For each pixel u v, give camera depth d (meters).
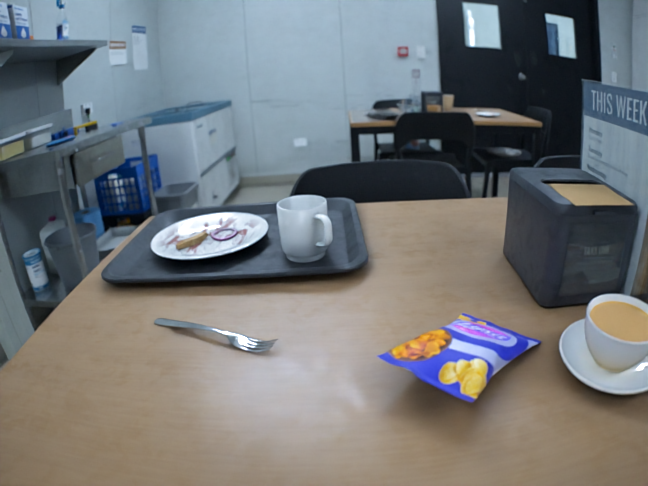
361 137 3.825
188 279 0.616
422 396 0.388
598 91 0.526
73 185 1.484
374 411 0.376
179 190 2.713
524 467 0.283
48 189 1.491
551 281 0.486
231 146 3.648
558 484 0.255
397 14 3.379
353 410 0.379
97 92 2.499
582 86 3.577
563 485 0.253
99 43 1.909
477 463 0.299
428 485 0.286
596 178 0.546
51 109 1.973
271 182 4.004
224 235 0.803
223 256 0.725
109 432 0.343
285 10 3.389
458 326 0.432
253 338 0.500
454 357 0.364
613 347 0.329
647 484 0.234
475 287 0.577
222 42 3.503
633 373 0.344
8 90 1.556
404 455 0.321
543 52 3.482
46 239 1.662
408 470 0.304
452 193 1.065
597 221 0.449
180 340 0.499
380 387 0.407
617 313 0.378
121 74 2.829
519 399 0.363
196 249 0.746
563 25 6.409
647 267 0.467
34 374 0.413
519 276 0.593
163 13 3.374
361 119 2.468
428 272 0.631
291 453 0.332
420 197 1.096
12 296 1.190
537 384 0.377
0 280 1.128
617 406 0.316
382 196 1.110
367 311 0.543
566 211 0.448
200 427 0.361
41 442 0.313
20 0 1.540
